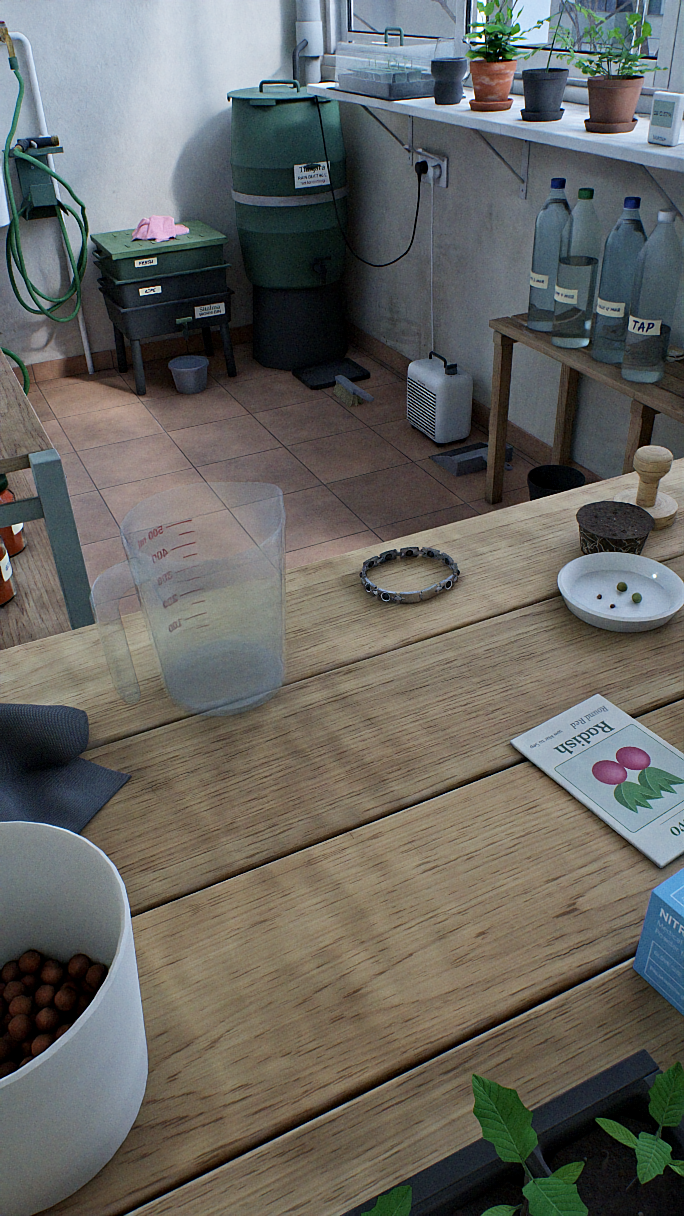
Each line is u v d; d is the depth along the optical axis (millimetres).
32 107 3018
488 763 541
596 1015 410
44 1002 396
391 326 3392
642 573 690
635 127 1905
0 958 415
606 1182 317
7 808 489
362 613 670
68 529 1019
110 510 2617
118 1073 346
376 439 2946
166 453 2915
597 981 423
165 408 3215
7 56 2919
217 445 2950
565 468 2484
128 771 545
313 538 2450
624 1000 415
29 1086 299
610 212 2220
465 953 438
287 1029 409
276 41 3237
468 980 426
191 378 3272
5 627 1174
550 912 455
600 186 2226
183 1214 350
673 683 594
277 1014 416
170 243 3103
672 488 809
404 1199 264
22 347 3387
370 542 2423
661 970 410
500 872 476
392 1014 414
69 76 3020
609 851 485
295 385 3350
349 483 2703
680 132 1833
